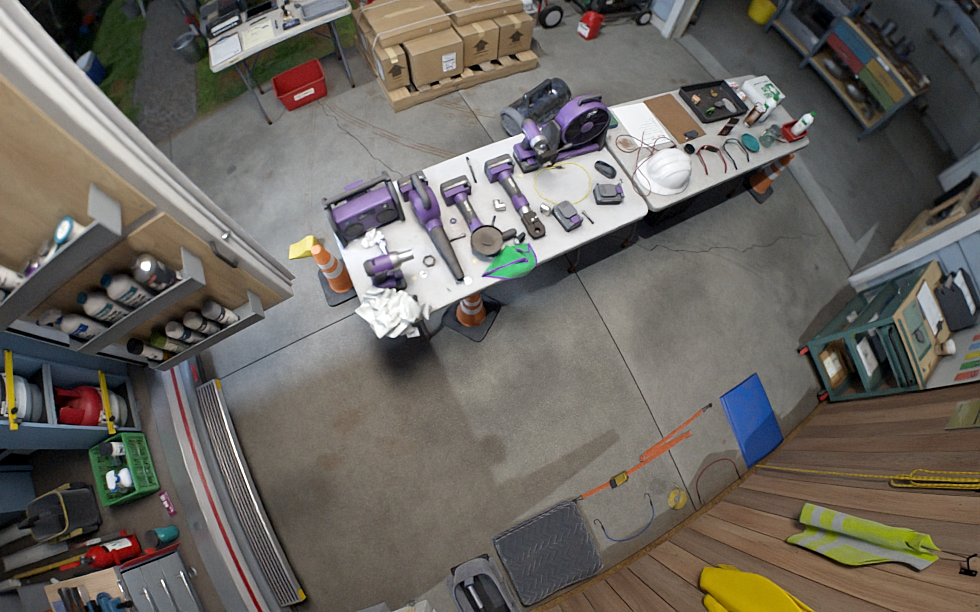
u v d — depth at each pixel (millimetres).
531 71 2711
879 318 1428
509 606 1563
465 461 1984
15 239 564
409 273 1469
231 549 1450
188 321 1257
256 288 1428
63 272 656
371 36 2283
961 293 1138
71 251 628
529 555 1743
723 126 1698
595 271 2260
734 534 1473
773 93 1709
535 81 2679
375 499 1928
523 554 1731
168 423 1509
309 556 1833
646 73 2745
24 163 456
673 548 1691
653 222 2300
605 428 2021
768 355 2114
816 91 2856
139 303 974
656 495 1914
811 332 2150
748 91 1748
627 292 2225
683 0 2456
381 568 1825
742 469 1931
